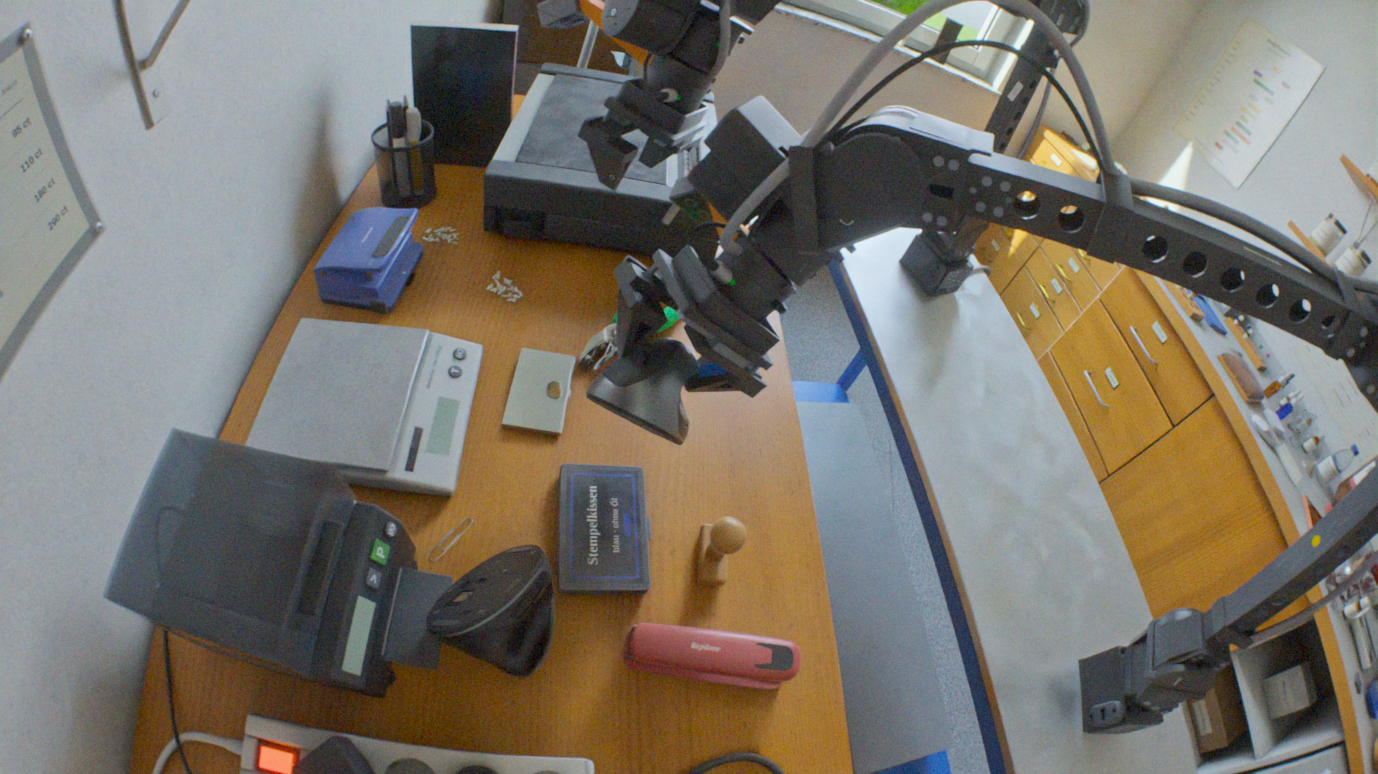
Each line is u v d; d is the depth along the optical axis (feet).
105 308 0.786
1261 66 3.568
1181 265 0.746
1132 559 3.912
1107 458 4.391
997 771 1.529
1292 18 2.963
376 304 1.650
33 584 0.536
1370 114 2.335
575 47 3.961
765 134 1.032
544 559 1.210
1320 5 2.530
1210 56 4.262
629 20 1.118
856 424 4.401
